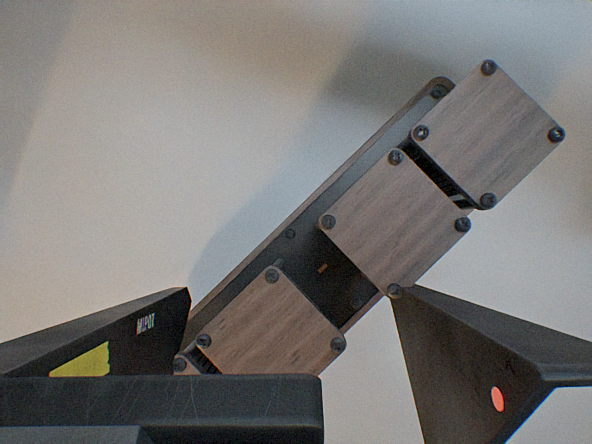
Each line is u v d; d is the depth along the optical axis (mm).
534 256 216
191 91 225
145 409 51
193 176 224
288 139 223
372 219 138
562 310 215
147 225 224
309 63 224
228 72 225
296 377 54
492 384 72
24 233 226
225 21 226
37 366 69
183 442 54
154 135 225
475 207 141
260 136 223
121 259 223
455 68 221
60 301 224
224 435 52
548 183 217
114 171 225
